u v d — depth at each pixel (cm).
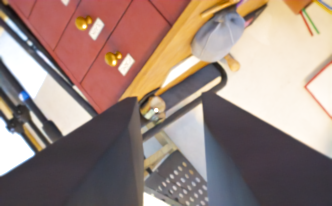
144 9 158.3
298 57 195.2
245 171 6.8
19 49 340.6
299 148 7.4
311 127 203.0
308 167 6.8
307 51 192.2
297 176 6.6
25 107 282.9
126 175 8.8
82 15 173.7
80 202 6.9
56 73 193.5
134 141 9.5
